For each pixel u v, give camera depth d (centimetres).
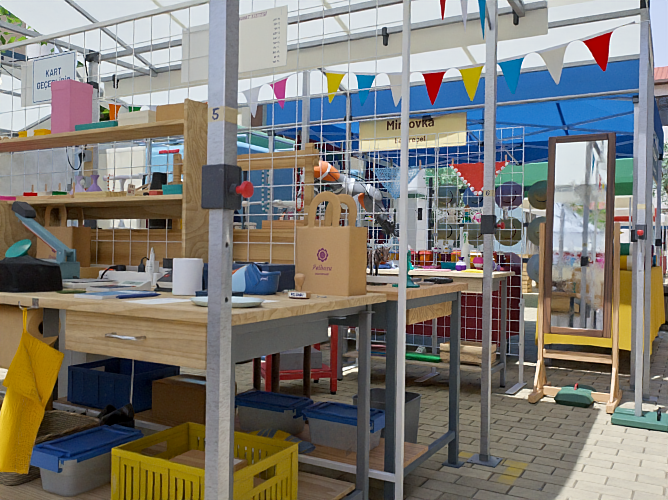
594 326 365.4
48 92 281.1
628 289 449.5
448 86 468.2
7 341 172.0
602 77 415.6
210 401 114.1
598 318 364.7
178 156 248.5
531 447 284.2
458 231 738.1
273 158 227.9
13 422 152.4
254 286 177.5
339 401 363.0
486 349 263.1
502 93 447.9
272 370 270.9
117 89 454.4
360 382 189.6
